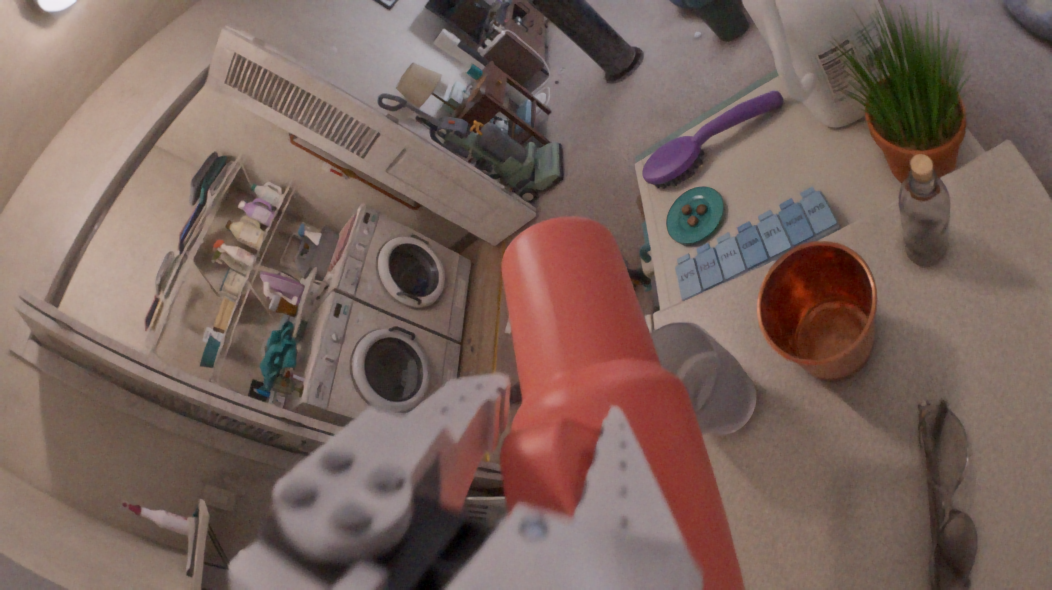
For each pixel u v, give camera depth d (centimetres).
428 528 6.0
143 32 120.4
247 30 177.0
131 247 183.3
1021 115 52.8
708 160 54.8
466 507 163.0
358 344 200.2
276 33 191.4
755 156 48.5
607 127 224.9
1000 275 15.5
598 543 5.4
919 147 24.9
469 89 262.4
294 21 203.9
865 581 16.3
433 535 5.8
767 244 40.5
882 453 19.6
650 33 229.5
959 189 19.4
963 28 70.3
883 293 23.4
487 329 236.4
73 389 81.3
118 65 115.1
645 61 221.6
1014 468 10.9
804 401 25.8
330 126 187.2
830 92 34.9
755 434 27.9
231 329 218.8
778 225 40.1
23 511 37.0
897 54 24.1
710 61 178.0
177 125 197.8
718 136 54.8
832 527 20.1
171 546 87.0
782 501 23.9
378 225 238.4
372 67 238.1
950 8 74.4
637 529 6.5
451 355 240.6
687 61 191.8
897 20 96.5
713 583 10.3
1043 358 11.1
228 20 168.9
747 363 30.9
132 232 185.8
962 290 18.0
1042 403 10.4
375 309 221.2
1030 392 11.5
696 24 196.9
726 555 11.2
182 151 216.7
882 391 21.2
